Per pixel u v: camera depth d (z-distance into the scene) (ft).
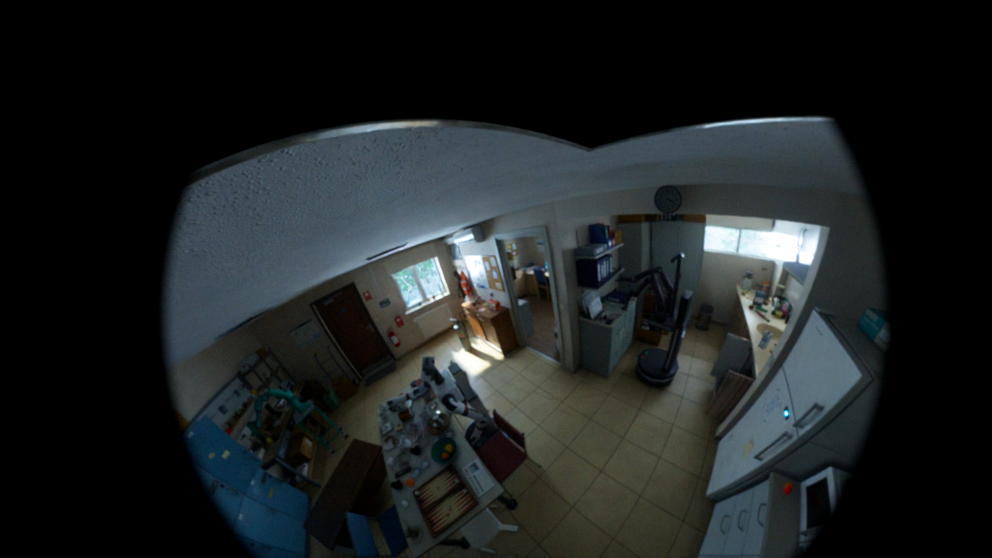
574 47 0.215
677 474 3.872
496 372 10.313
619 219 9.113
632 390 7.323
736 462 2.458
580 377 8.790
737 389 3.698
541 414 7.431
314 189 0.505
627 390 7.404
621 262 9.707
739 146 0.662
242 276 0.710
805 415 1.078
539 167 1.477
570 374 9.114
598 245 6.655
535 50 0.224
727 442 3.374
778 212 1.639
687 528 2.488
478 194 2.162
